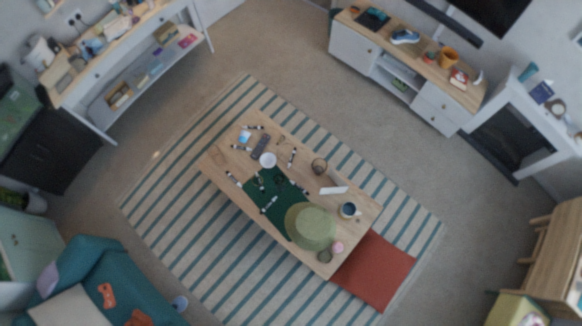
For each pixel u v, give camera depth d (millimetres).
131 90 1908
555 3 933
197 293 1649
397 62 1868
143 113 2098
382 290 1544
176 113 2098
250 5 2548
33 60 1074
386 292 1544
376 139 2052
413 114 2137
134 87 1977
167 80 2212
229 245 1769
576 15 876
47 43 1133
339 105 2142
